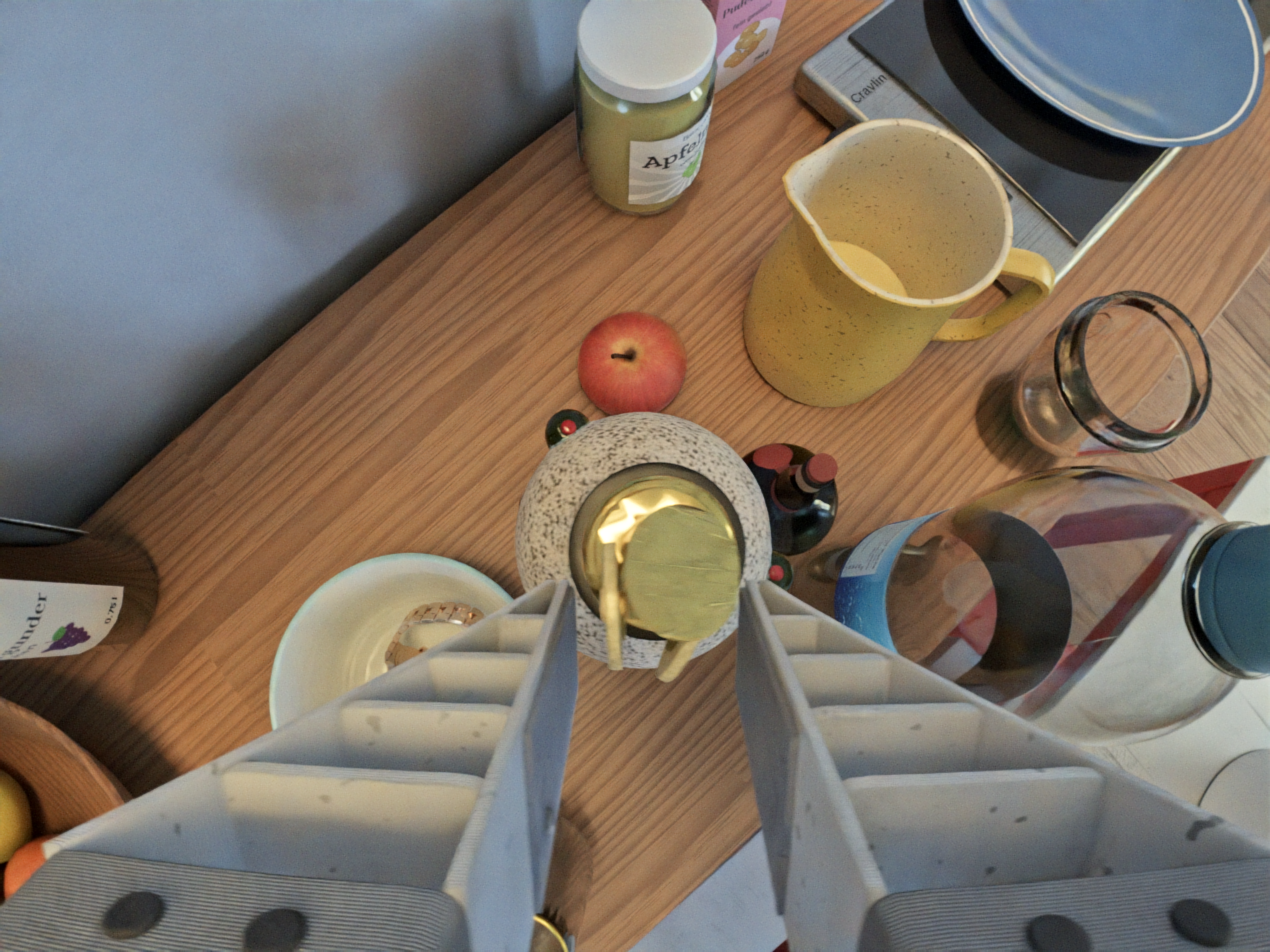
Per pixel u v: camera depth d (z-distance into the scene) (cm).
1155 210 51.7
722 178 51.4
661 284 49.8
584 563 11.8
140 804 6.1
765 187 51.3
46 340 36.1
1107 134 48.1
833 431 48.0
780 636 10.9
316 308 53.1
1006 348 49.3
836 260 32.4
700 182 51.3
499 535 46.5
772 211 50.9
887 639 28.7
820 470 30.8
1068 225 46.6
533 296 49.5
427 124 46.1
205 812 6.7
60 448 43.1
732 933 91.0
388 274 49.7
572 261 50.0
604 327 43.2
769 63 53.3
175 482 46.9
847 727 8.0
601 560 11.6
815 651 10.9
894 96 48.6
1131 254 50.9
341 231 48.3
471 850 5.7
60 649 37.9
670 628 6.6
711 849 43.1
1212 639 14.7
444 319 49.1
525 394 48.2
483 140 51.9
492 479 47.2
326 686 41.2
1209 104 47.1
